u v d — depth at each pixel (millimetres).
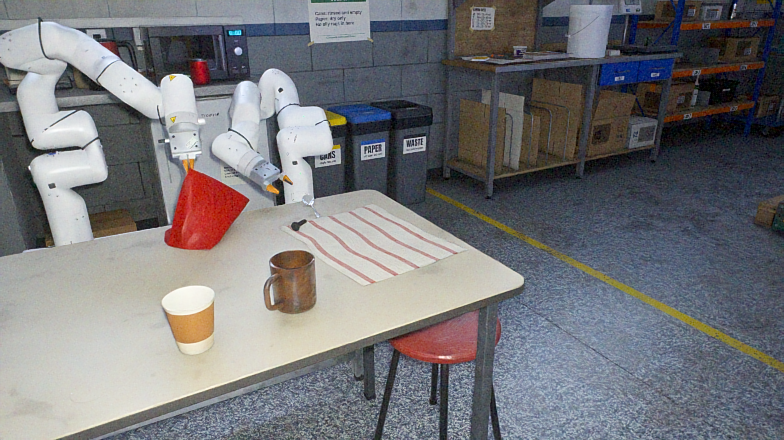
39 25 1258
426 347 1353
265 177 1463
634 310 2358
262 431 1704
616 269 2723
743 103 5152
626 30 4335
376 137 3303
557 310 2363
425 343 1365
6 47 1285
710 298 2449
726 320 2278
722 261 2798
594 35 3780
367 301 1015
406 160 3478
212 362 845
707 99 4932
